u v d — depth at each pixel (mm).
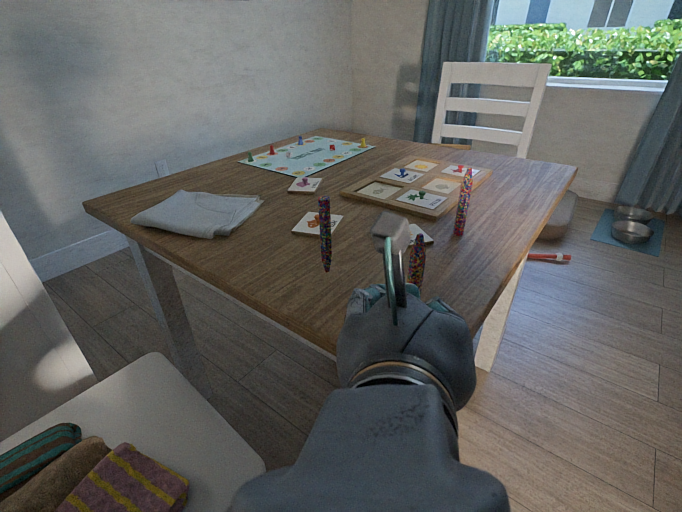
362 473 112
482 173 913
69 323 1625
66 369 836
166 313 1021
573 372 1318
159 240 687
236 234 699
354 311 270
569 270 1859
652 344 1420
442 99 1578
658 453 1064
